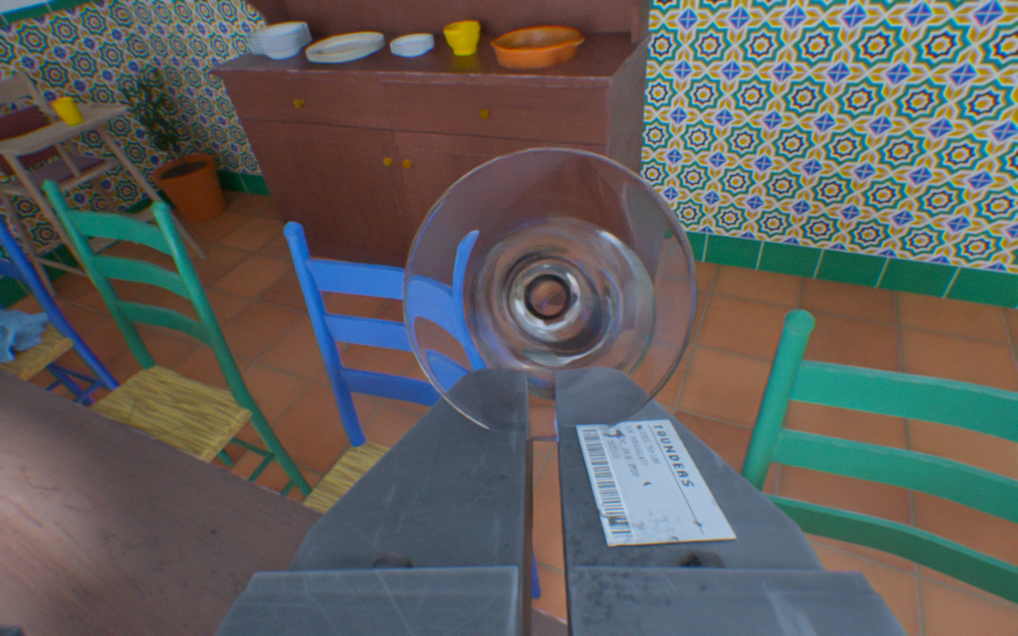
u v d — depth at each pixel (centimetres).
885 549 70.2
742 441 154.1
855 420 155.0
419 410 177.2
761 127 178.8
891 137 164.9
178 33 265.5
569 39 167.6
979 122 153.5
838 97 164.3
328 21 221.8
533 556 113.6
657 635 5.7
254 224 291.7
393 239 224.1
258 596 6.5
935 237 177.1
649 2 167.6
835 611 5.8
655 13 171.2
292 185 230.2
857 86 160.5
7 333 154.3
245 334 219.0
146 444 78.5
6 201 227.5
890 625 5.6
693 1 164.8
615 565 7.4
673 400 168.1
